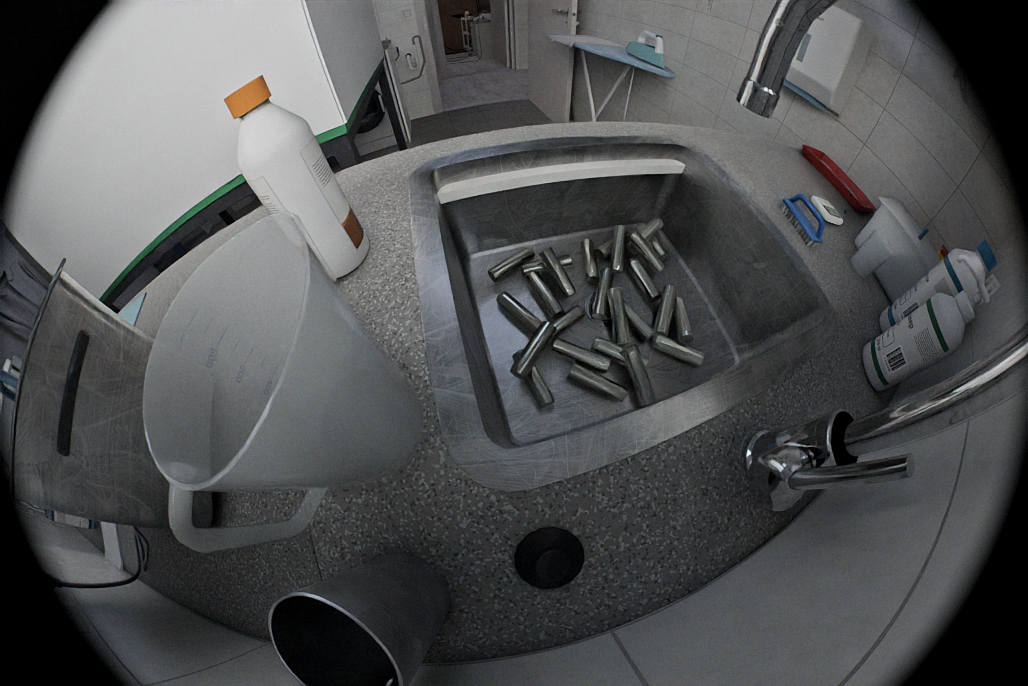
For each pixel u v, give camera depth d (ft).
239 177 1.492
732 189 1.073
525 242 1.674
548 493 0.589
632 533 0.534
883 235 0.717
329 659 0.231
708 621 0.313
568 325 1.368
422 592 0.393
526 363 1.196
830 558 0.242
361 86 1.917
